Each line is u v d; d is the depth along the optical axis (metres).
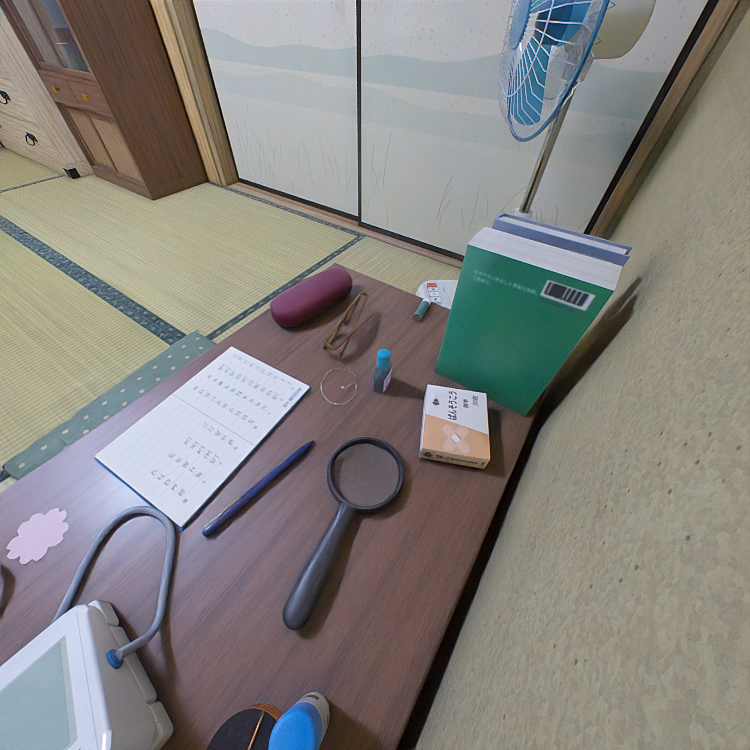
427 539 0.313
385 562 0.300
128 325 1.004
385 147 1.168
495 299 0.330
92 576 0.289
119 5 1.226
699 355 0.141
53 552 0.301
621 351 0.253
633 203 0.763
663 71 0.713
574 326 0.301
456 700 0.207
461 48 0.881
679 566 0.093
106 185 1.730
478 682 0.188
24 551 0.300
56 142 1.663
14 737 0.187
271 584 0.287
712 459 0.102
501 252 0.301
